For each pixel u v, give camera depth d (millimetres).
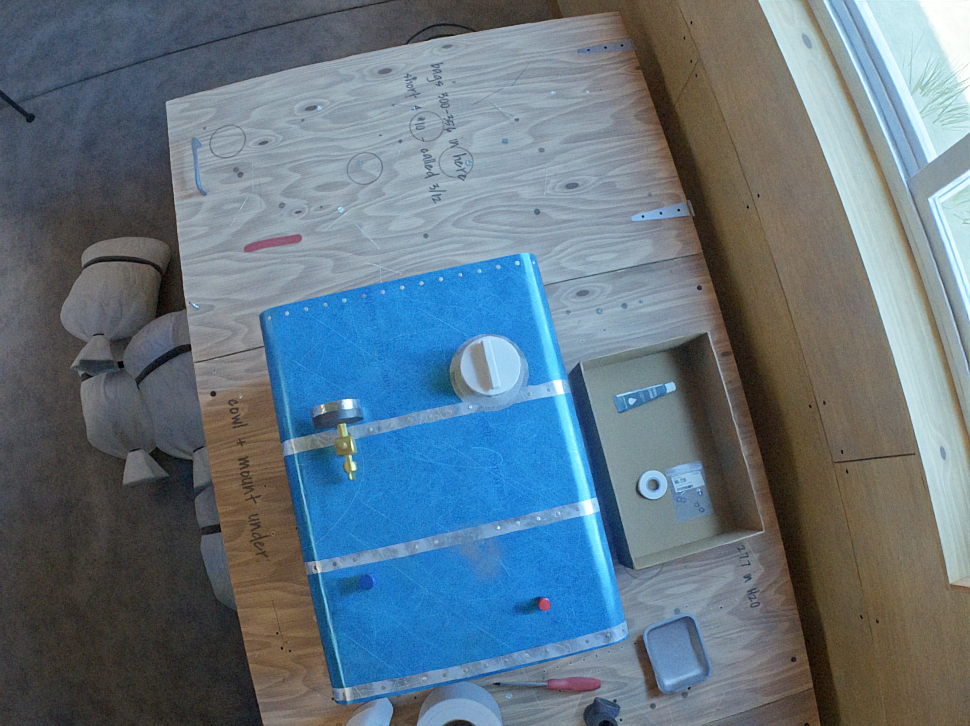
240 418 1227
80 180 2034
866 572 1048
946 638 845
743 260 1281
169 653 1792
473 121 1336
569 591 847
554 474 872
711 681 1159
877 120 906
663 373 1251
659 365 1253
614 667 1162
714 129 1261
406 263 1282
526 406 886
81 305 1729
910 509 901
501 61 1362
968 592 787
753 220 1202
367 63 1357
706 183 1360
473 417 883
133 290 1764
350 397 884
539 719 1145
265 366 1244
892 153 895
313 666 1154
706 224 1411
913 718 944
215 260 1277
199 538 1851
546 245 1292
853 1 922
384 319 903
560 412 887
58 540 1838
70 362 1930
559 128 1336
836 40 942
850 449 1041
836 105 948
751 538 1205
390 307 906
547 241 1294
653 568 1193
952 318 853
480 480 869
